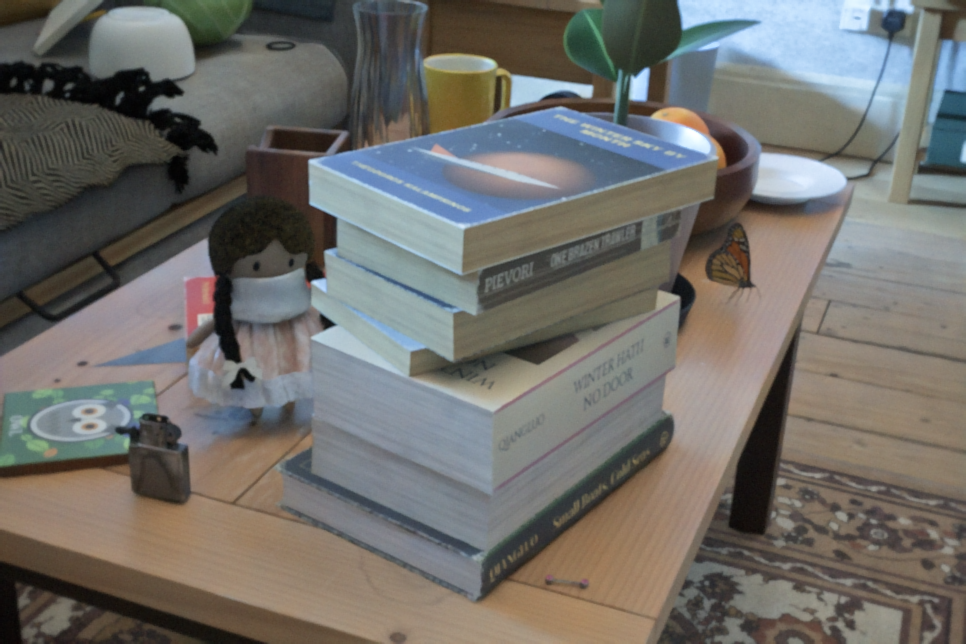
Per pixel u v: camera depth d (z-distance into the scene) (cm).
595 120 82.1
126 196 140.8
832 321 211.6
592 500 79.8
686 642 134.2
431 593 72.4
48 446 83.2
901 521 156.7
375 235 71.4
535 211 66.9
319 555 75.2
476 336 69.3
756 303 111.2
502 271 67.9
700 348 102.6
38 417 86.5
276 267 84.3
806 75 293.0
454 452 69.9
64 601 136.2
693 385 96.8
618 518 80.0
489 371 71.3
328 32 186.1
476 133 78.4
